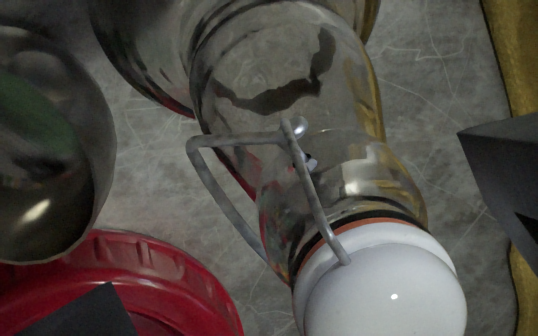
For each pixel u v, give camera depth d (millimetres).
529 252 160
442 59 448
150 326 461
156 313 446
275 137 232
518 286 498
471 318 505
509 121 160
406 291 203
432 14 439
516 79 454
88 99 384
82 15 418
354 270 204
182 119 442
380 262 204
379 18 437
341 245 204
